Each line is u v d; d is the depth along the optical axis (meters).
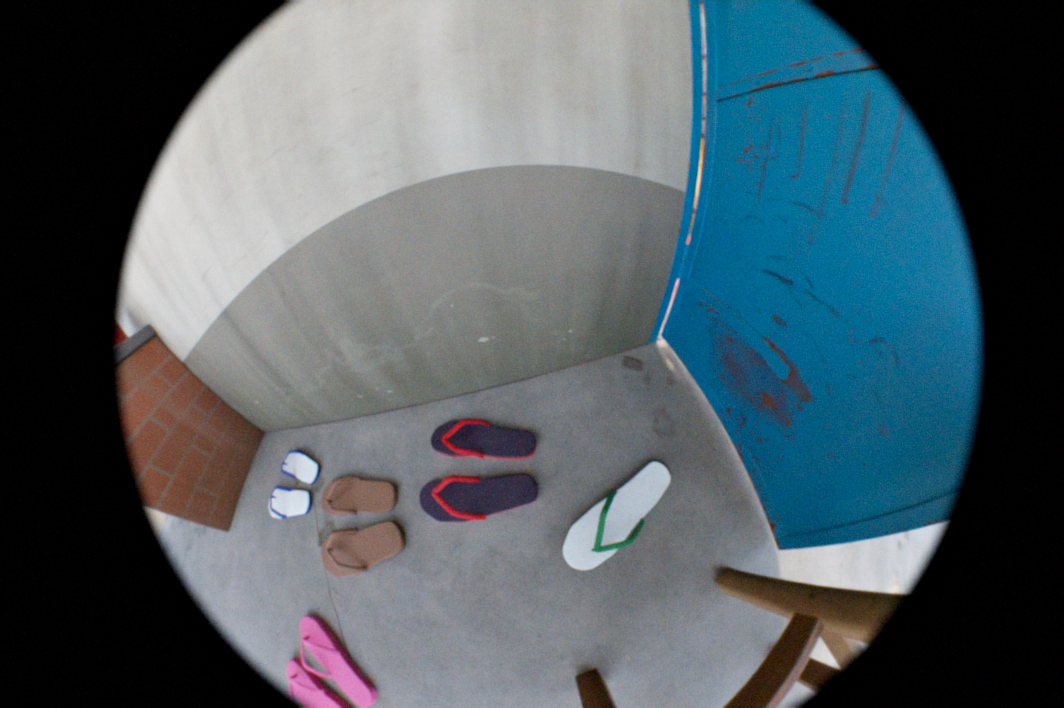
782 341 0.174
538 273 0.323
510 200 0.229
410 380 0.373
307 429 0.302
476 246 0.259
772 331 0.193
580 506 0.265
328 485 0.203
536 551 0.206
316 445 0.276
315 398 0.281
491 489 0.278
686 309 0.425
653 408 0.403
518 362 0.446
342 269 0.184
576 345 0.472
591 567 0.173
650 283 0.416
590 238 0.306
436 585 0.137
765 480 0.171
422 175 0.161
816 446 0.093
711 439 0.319
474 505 0.253
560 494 0.284
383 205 0.163
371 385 0.338
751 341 0.239
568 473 0.313
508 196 0.224
